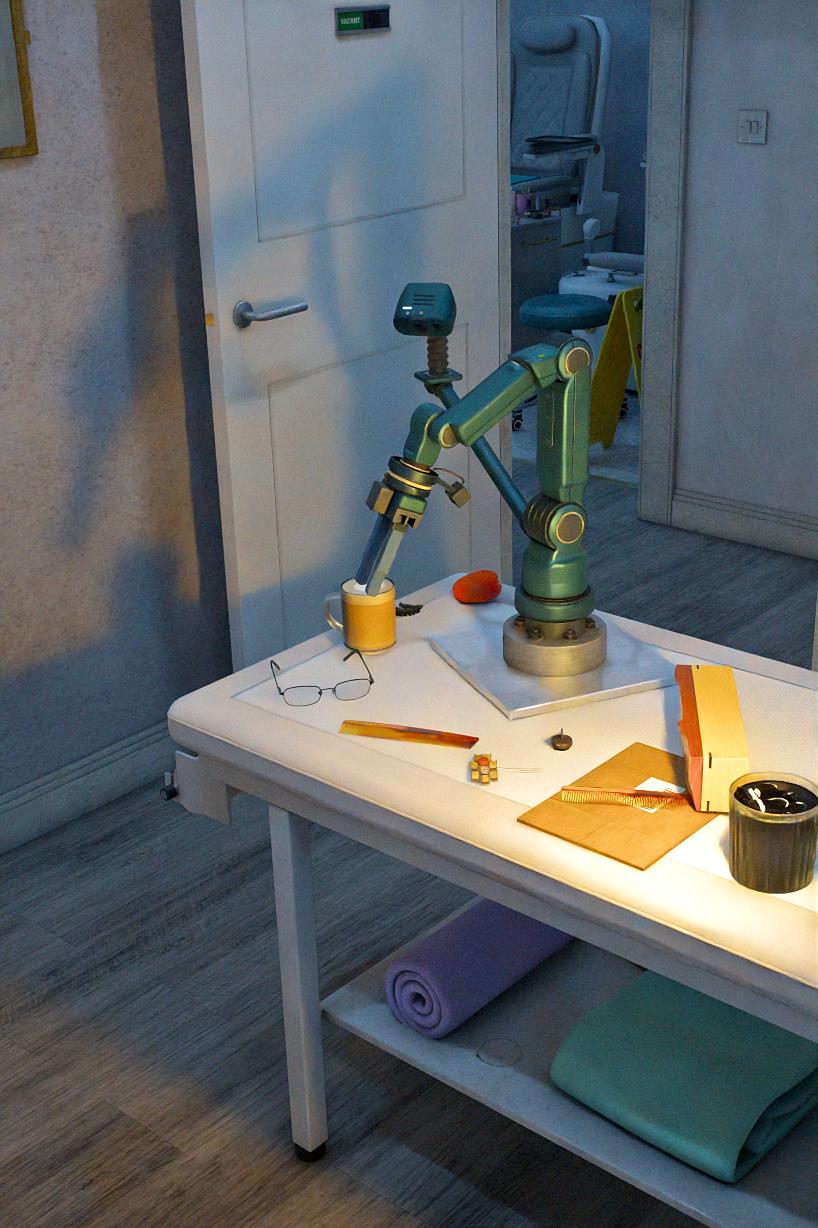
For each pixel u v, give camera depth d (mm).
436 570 3801
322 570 3475
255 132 3035
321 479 3406
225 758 2169
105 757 3414
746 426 4695
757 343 4586
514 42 7739
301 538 3398
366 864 3179
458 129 3500
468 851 1898
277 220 3132
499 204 3730
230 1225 2286
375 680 2269
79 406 3159
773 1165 2004
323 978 2830
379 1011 2319
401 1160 2398
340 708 2188
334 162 3220
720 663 2287
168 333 3286
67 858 3234
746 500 4773
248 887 3113
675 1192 1966
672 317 4725
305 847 2208
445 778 1995
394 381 3522
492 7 3497
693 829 1854
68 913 3047
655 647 2346
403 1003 2266
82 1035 2700
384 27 3243
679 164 4554
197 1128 2477
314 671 2303
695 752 1870
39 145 2950
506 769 2012
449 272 3587
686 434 4843
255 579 3315
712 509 4842
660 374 4815
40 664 3237
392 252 3420
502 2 3588
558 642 2222
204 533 3494
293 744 2096
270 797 2178
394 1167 2385
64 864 3213
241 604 3299
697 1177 1988
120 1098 2548
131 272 3178
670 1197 1961
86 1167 2404
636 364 5311
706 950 1696
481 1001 2263
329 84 3160
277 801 2170
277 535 3337
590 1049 2103
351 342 3382
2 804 3237
